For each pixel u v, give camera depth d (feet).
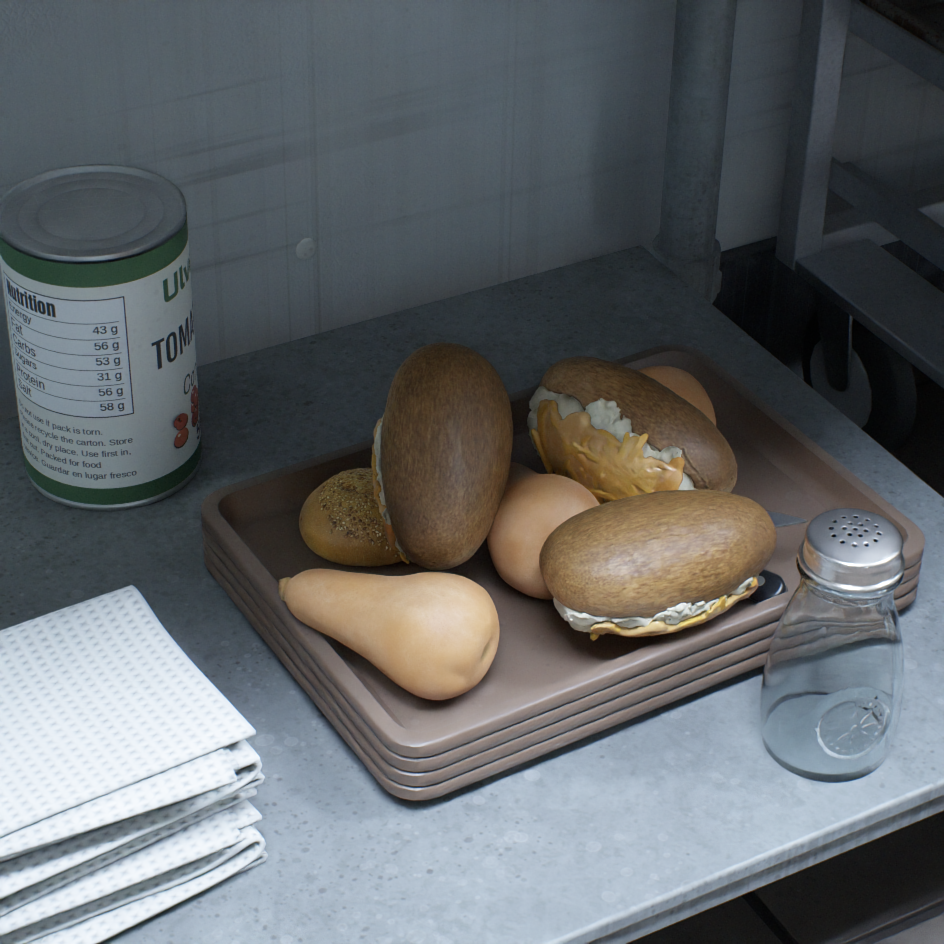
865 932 4.522
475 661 3.816
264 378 4.909
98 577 4.343
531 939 3.618
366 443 4.434
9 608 4.263
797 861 3.862
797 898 4.593
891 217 5.370
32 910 3.497
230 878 3.714
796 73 5.411
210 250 4.988
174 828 3.626
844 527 3.739
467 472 3.992
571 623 3.915
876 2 5.236
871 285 5.536
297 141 4.949
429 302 5.377
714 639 3.996
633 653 3.938
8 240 4.223
